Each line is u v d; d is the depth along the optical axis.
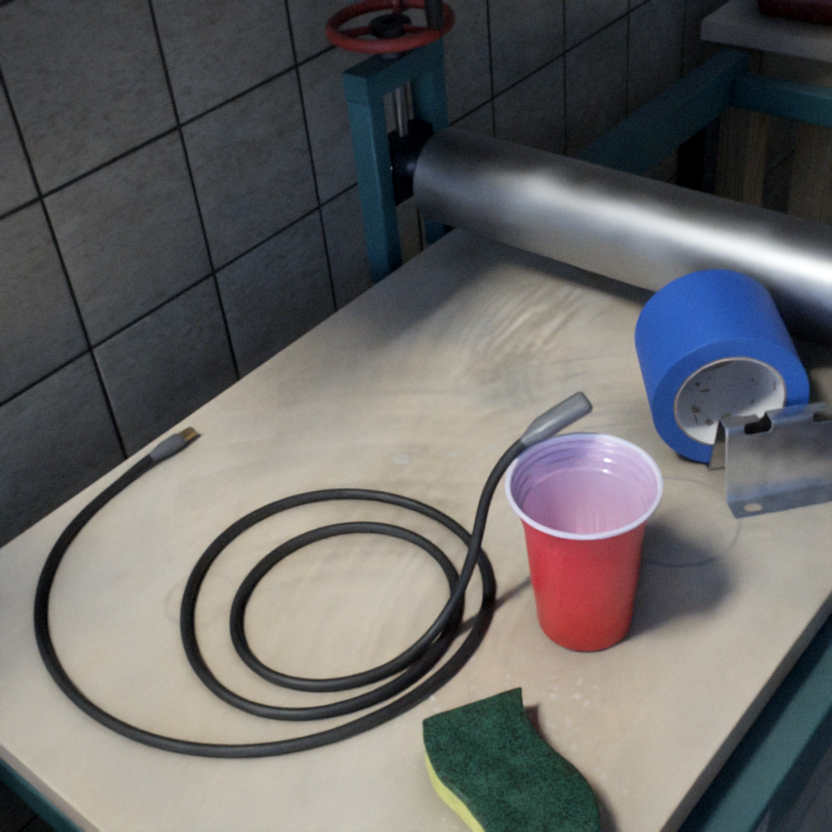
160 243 1.080
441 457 0.923
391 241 1.168
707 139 1.566
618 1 1.540
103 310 1.056
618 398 0.960
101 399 1.090
